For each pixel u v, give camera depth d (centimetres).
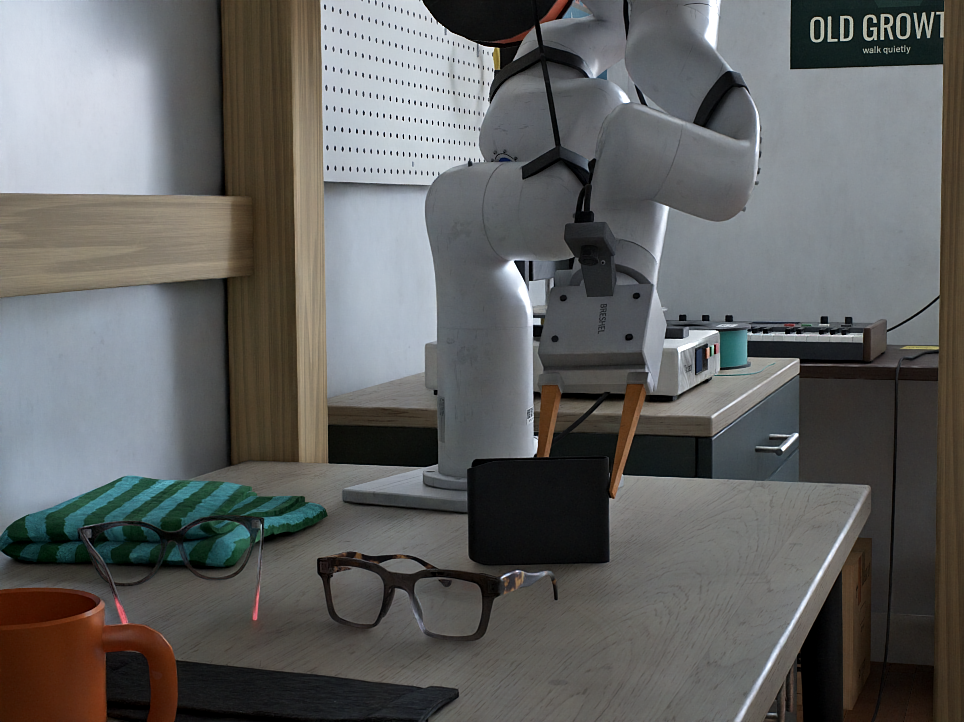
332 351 226.2
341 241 228.4
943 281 182.6
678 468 199.5
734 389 227.0
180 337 185.4
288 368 192.9
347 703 94.6
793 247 381.3
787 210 381.0
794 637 115.6
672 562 135.3
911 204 372.7
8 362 154.1
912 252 373.6
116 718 94.6
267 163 191.4
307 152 193.9
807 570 131.9
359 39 226.8
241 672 101.2
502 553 134.6
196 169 188.2
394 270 247.8
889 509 380.0
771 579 128.8
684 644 109.8
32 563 137.1
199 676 100.5
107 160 170.0
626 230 147.2
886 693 357.4
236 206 188.2
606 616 117.6
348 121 223.7
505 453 163.8
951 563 185.0
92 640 78.7
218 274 184.4
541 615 118.0
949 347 183.0
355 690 97.3
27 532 137.0
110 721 94.2
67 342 163.5
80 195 157.4
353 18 224.7
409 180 246.2
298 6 190.8
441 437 166.0
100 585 128.7
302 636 112.7
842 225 377.6
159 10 179.5
